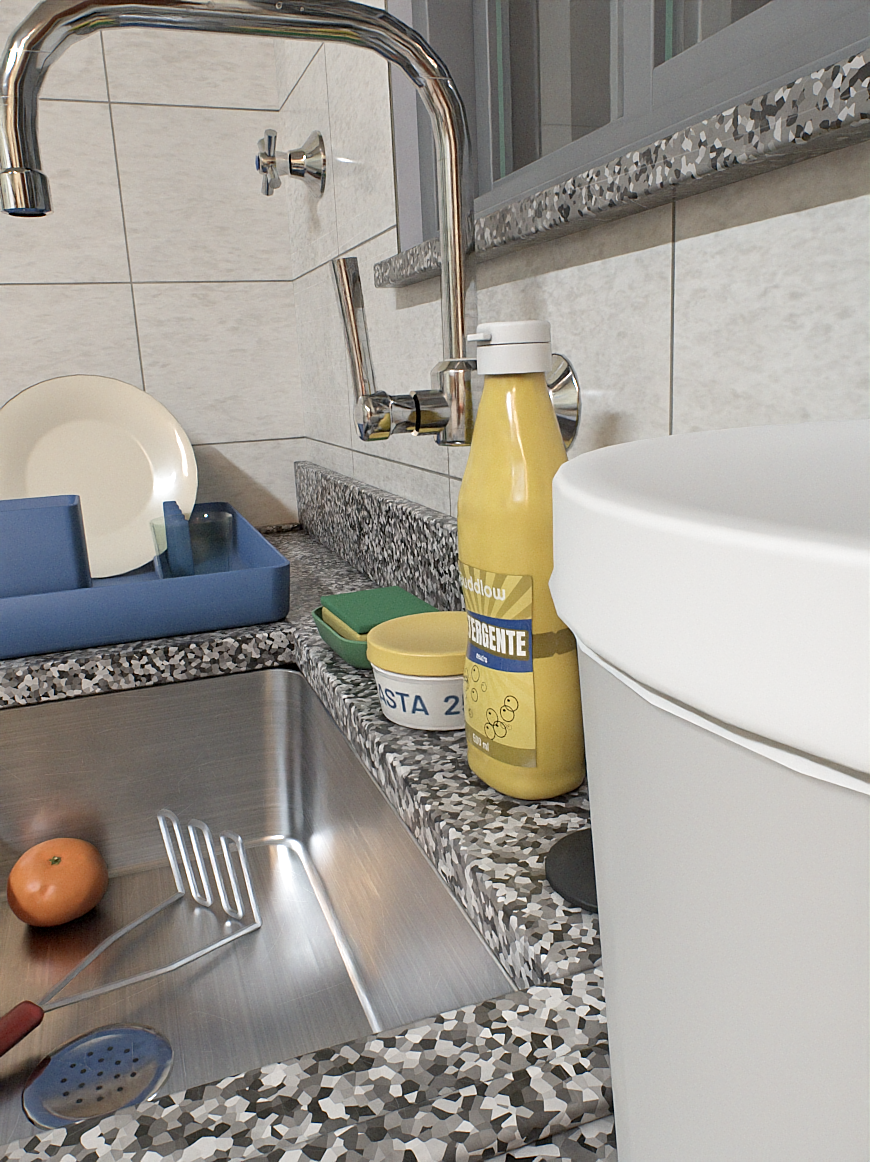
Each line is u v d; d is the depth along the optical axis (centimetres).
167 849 66.4
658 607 8.9
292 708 73.5
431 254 61.8
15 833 68.7
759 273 35.1
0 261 104.3
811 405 33.4
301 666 71.7
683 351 40.3
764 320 35.2
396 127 73.4
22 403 93.7
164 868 72.0
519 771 42.5
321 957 60.2
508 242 50.7
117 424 97.6
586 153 51.1
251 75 109.4
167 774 72.1
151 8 40.3
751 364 36.2
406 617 57.5
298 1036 53.1
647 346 42.9
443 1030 28.5
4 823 68.4
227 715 73.1
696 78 42.0
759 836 8.6
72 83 103.1
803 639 7.4
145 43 104.8
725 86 39.7
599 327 46.8
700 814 9.3
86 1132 25.3
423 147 73.0
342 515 97.5
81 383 95.8
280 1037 53.1
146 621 71.8
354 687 59.7
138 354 111.5
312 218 102.0
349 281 45.9
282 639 73.7
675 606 8.6
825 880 8.0
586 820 41.1
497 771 43.5
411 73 45.2
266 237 113.8
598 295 46.5
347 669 63.4
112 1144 24.8
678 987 10.4
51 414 94.9
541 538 39.8
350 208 87.1
